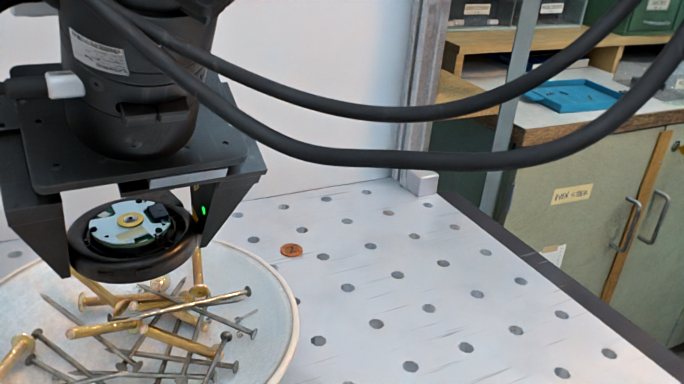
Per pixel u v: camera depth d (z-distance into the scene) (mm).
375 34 609
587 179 1111
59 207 270
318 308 479
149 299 403
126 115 231
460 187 1158
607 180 1143
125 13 189
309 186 662
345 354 433
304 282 509
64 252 311
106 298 418
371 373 418
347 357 430
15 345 371
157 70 221
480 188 1101
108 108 237
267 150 615
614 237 1256
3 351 376
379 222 612
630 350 459
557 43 1203
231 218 597
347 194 663
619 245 1276
